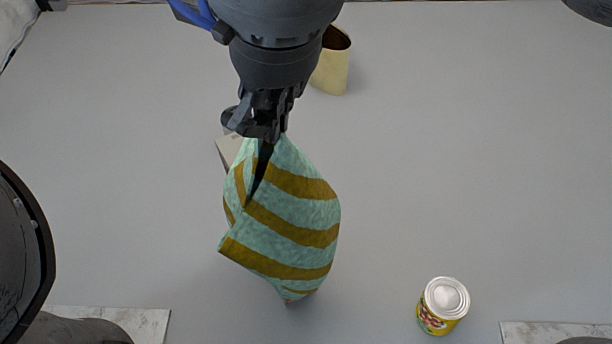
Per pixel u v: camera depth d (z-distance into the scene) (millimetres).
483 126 1064
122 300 853
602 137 1029
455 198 952
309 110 1120
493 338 782
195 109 1140
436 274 855
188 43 1297
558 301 815
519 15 1304
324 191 575
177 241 921
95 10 1415
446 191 963
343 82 1108
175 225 944
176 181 1011
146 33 1334
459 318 708
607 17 168
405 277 854
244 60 326
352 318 813
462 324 798
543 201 938
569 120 1063
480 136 1047
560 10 1309
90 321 760
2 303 156
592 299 814
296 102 1139
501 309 811
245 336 803
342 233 915
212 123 1109
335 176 999
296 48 310
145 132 1102
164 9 1401
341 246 898
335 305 829
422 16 1322
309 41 314
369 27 1303
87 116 1143
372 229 917
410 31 1284
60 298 861
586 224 902
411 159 1017
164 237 928
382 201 955
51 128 1124
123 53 1284
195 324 820
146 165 1041
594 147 1014
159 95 1176
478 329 792
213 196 982
